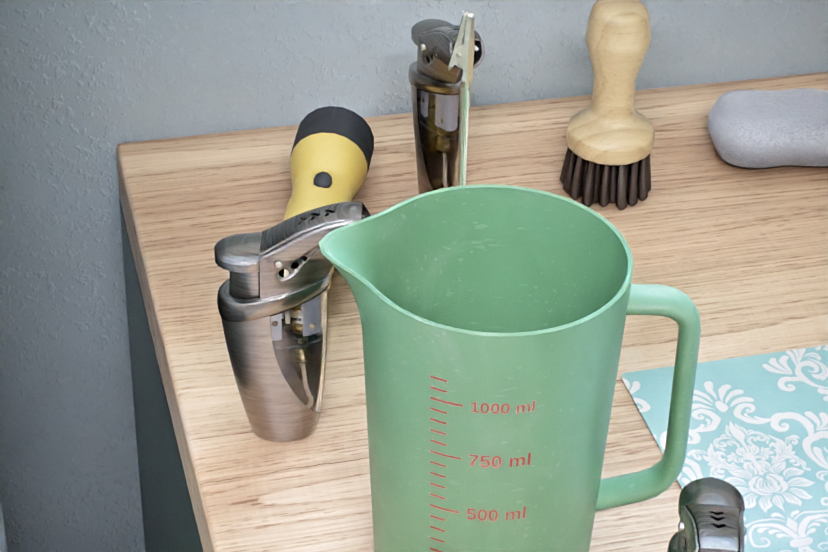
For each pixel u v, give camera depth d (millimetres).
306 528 956
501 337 803
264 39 1242
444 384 823
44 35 1203
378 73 1275
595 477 886
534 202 897
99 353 1338
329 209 949
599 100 1175
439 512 865
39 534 1409
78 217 1278
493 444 837
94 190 1270
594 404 850
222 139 1256
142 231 1166
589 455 868
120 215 1277
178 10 1217
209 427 1018
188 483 1030
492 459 841
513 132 1271
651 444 1015
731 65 1337
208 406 1032
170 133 1261
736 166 1244
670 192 1216
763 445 1014
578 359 824
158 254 1147
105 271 1305
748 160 1228
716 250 1164
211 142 1252
